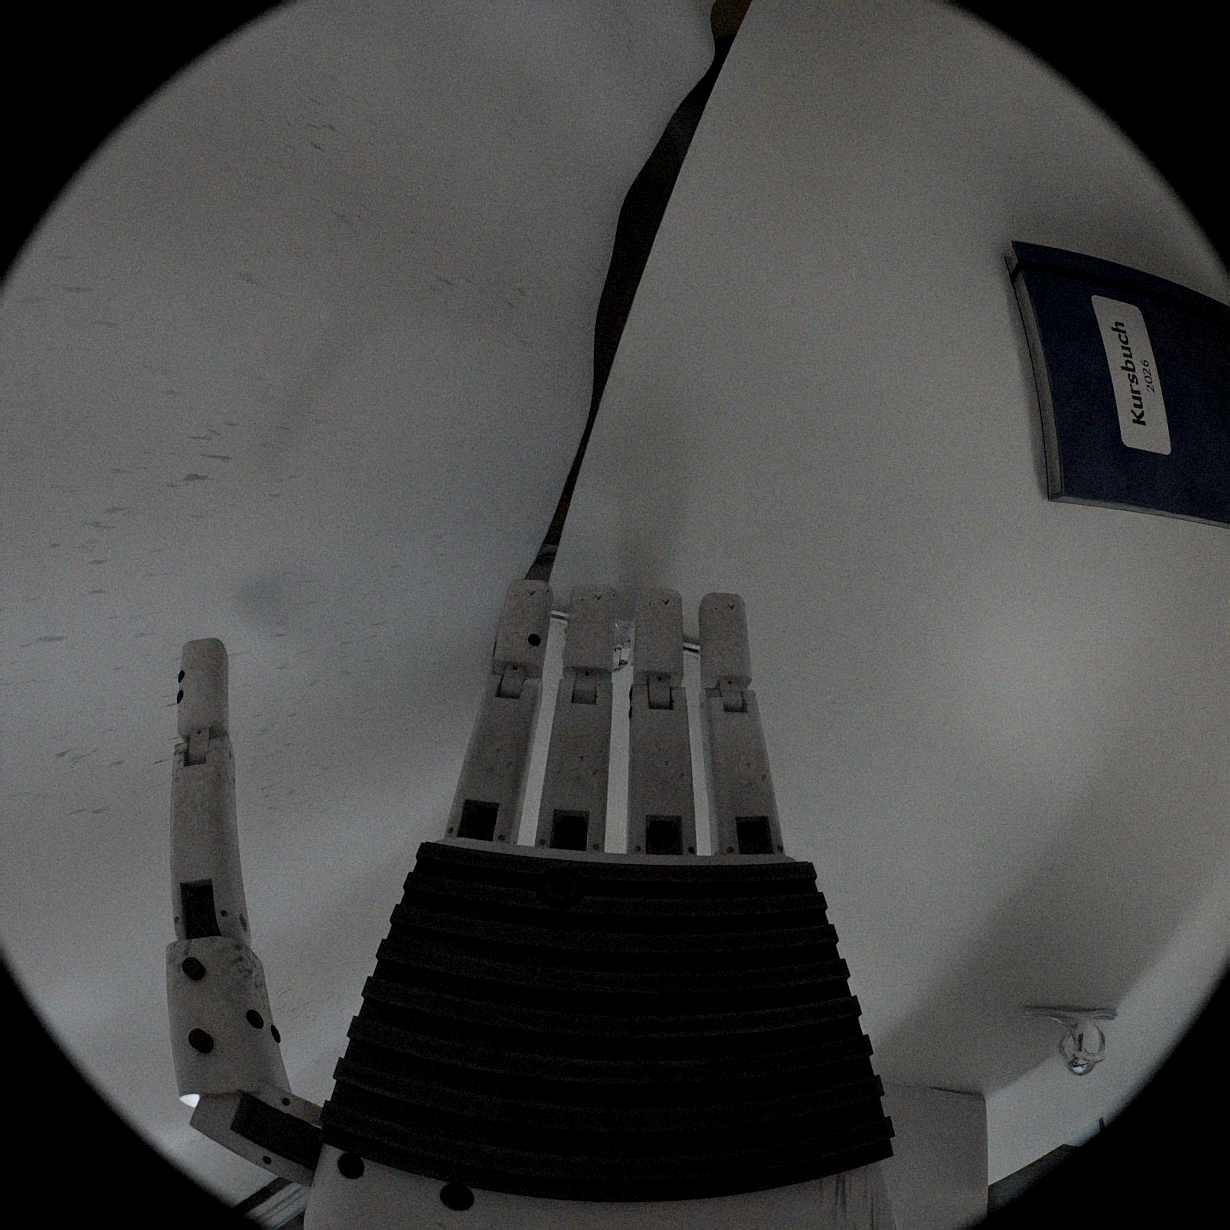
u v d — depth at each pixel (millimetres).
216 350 83
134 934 93
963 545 185
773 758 236
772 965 58
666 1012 51
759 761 108
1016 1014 169
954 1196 84
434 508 189
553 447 243
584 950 59
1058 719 168
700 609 145
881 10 104
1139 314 101
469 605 258
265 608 139
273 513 123
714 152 200
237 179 61
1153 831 134
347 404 130
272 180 71
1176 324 88
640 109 181
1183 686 127
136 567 86
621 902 68
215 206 60
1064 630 164
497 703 117
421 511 183
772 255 201
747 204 200
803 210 188
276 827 167
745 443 224
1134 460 122
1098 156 80
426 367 151
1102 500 135
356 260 108
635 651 134
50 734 72
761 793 101
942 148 139
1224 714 108
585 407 253
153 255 52
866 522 204
